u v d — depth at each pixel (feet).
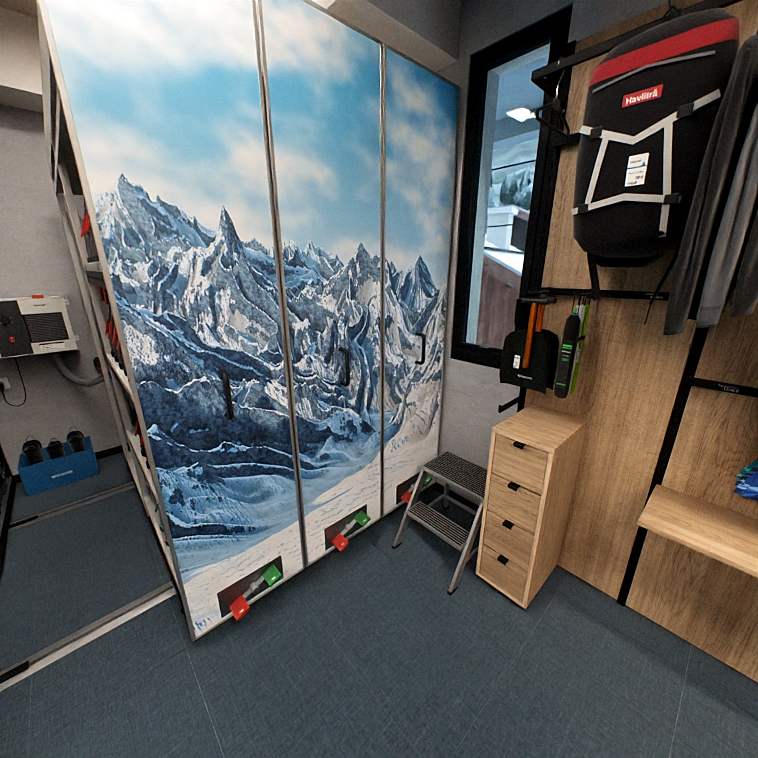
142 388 3.580
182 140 3.332
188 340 3.774
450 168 5.983
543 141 5.048
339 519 6.107
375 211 5.098
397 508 7.701
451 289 6.788
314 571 6.120
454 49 5.635
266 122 3.835
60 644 4.939
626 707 4.216
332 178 4.503
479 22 5.366
